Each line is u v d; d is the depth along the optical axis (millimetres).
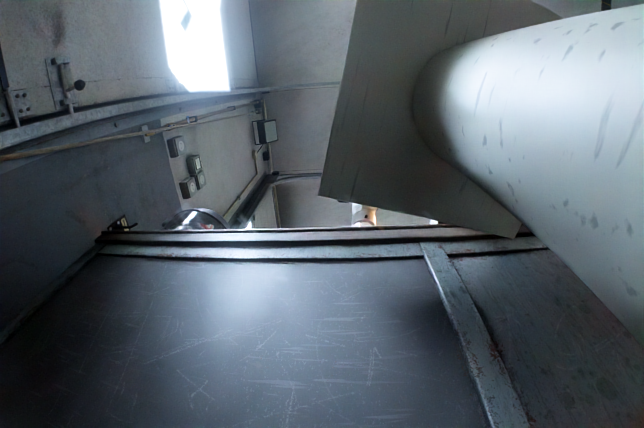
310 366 264
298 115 2776
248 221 2003
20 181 468
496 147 135
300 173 2897
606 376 160
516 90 110
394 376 239
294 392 237
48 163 551
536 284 308
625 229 53
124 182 872
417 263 401
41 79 452
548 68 86
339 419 207
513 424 157
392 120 310
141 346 294
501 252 388
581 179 72
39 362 251
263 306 355
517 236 411
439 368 236
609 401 138
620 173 53
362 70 286
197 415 215
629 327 59
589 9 1585
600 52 58
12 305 426
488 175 160
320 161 2989
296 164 3040
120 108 712
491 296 310
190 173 1343
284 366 267
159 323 331
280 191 3221
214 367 269
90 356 272
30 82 423
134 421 202
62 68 492
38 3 384
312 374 255
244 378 255
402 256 414
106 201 783
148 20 825
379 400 218
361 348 278
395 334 288
